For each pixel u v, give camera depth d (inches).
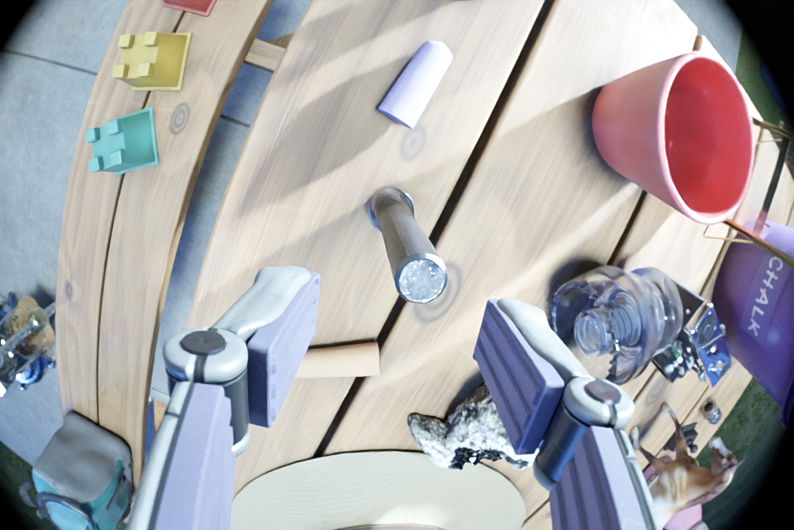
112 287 22.58
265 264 10.43
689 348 10.00
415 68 8.14
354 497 13.35
